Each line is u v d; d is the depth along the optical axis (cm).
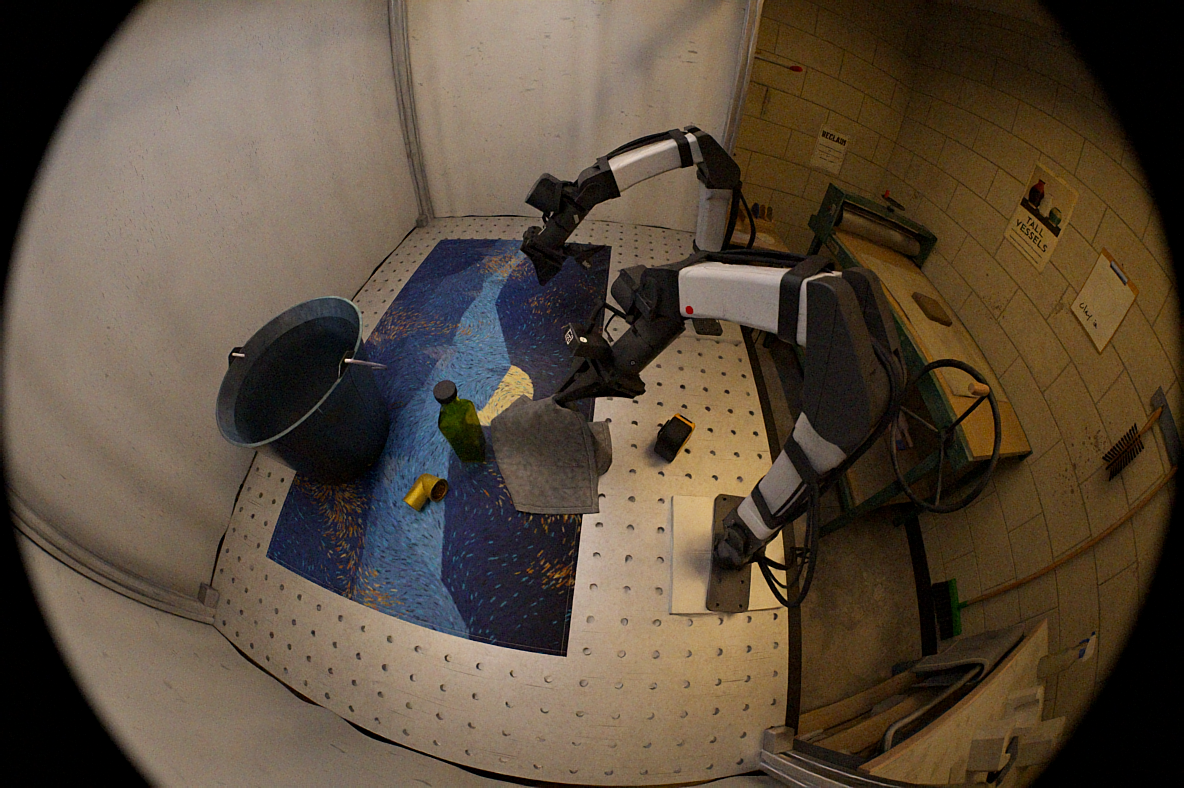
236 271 44.0
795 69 90.4
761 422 67.7
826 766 17.6
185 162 21.6
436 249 104.0
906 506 124.7
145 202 16.0
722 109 81.0
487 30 64.9
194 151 22.5
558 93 83.1
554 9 59.8
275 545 43.5
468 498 55.1
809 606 104.9
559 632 42.8
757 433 66.2
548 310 85.4
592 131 92.6
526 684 37.3
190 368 35.5
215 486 41.4
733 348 80.9
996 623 45.6
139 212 15.4
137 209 14.7
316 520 48.5
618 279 49.3
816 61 98.5
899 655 81.8
